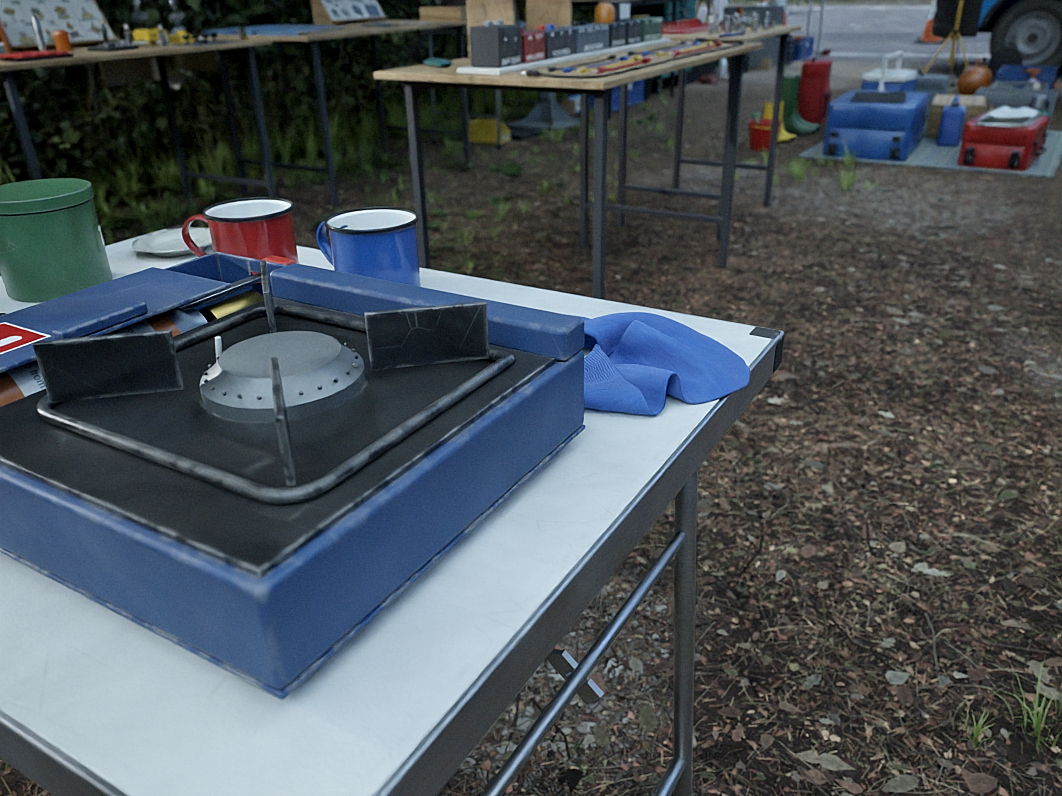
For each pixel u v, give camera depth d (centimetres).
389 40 560.6
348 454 42.1
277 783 33.7
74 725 36.6
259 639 34.8
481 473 46.2
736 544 162.5
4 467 42.4
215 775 34.1
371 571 39.4
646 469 54.3
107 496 39.1
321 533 36.7
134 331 56.6
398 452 42.1
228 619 35.5
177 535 36.3
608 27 258.4
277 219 83.9
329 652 38.1
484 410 46.2
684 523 81.4
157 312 55.9
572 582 45.0
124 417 46.2
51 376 46.0
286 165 414.1
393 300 57.5
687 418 60.4
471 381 47.8
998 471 184.1
